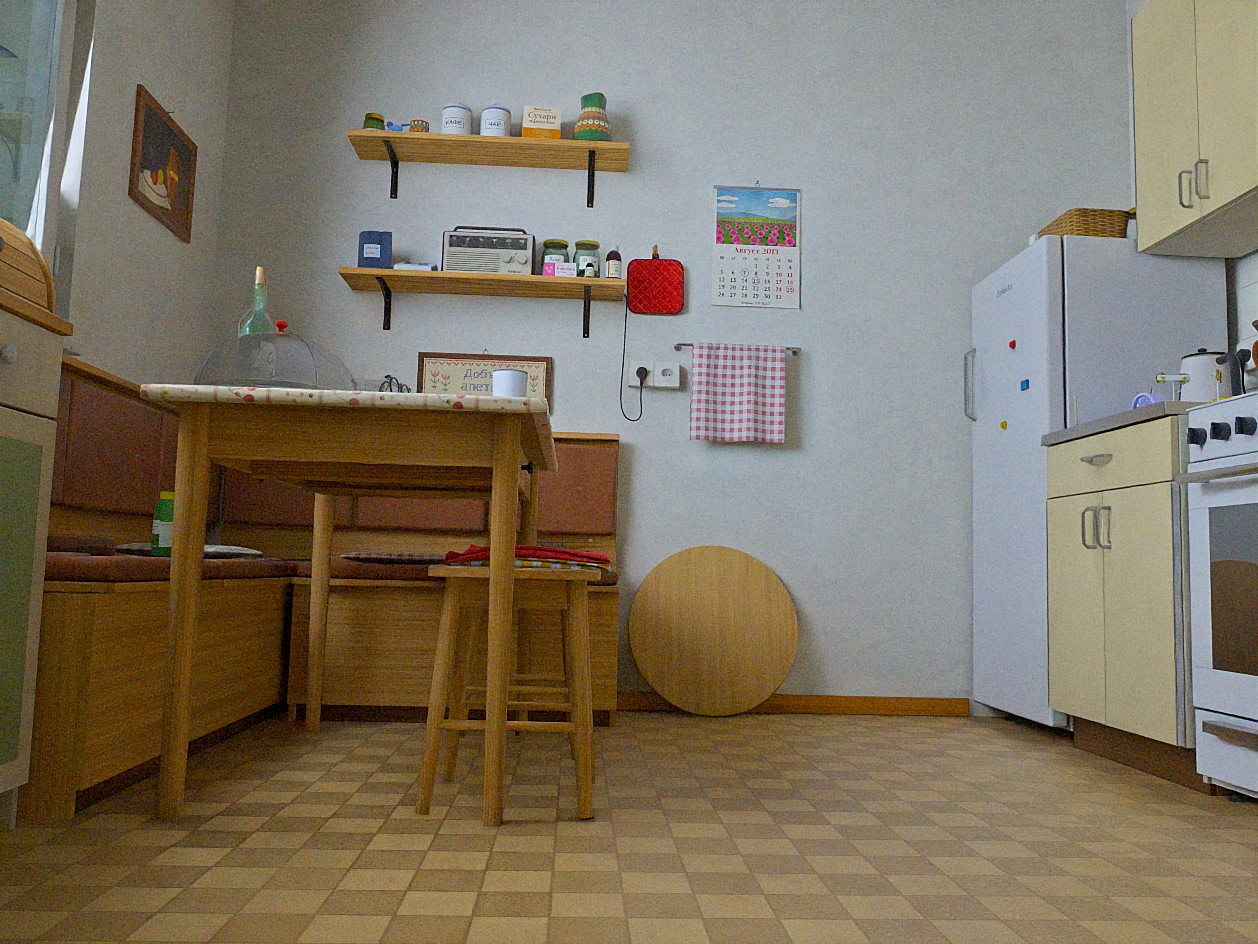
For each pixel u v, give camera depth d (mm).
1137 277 2902
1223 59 2526
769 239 3435
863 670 3320
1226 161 2503
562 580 1894
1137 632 2336
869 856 1628
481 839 1667
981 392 3320
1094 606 2534
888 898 1417
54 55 2340
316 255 3345
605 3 3486
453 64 3434
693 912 1338
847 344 3421
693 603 3251
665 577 3271
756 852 1635
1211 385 2684
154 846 1570
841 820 1863
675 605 3245
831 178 3474
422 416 1827
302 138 3380
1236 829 1866
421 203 3382
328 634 2852
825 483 3372
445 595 1880
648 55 3477
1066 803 2052
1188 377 2334
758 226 3437
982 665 3238
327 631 2853
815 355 3411
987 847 1700
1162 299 2901
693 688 3169
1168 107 2762
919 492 3388
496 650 1778
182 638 1749
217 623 2345
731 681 3183
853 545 3358
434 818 1797
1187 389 2725
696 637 3218
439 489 2499
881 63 3524
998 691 3110
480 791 2022
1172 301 2902
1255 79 2401
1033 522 2910
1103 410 2859
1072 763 2507
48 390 1678
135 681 1911
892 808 1971
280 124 3380
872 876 1520
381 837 1662
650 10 3493
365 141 3235
